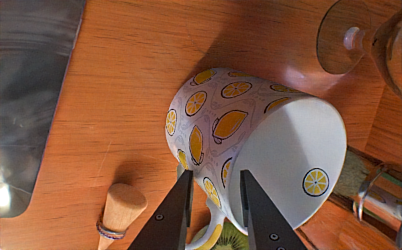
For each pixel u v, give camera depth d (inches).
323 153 7.79
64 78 6.95
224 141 6.11
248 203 6.17
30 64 6.44
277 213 5.77
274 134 9.24
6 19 6.02
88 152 7.95
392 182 7.95
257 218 5.65
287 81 10.28
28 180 7.14
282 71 10.05
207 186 6.72
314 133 7.92
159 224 5.55
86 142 7.85
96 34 7.17
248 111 6.11
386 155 12.73
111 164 8.34
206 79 7.97
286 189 8.25
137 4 7.38
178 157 8.16
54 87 6.78
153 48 7.88
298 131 8.42
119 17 7.28
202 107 7.17
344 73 11.42
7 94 6.42
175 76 8.40
